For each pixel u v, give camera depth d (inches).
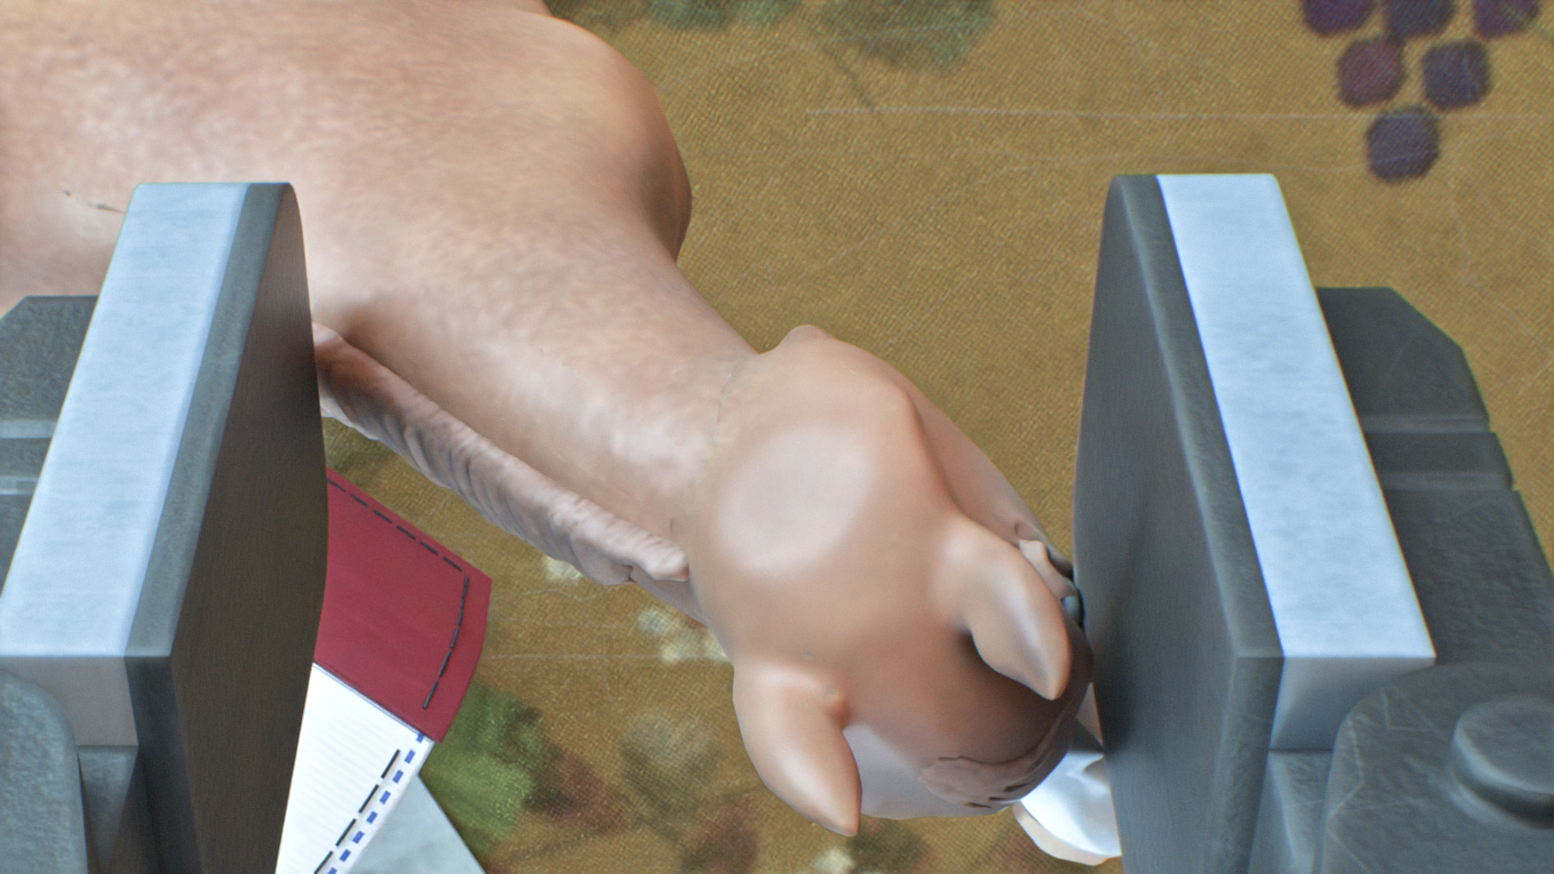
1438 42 11.57
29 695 3.61
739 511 4.39
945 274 12.10
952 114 11.78
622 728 13.16
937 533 4.27
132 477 4.06
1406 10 11.52
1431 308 12.08
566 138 5.39
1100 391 4.90
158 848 3.96
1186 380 4.17
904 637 4.28
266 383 4.56
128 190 5.35
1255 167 11.84
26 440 4.44
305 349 5.01
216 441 4.13
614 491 4.59
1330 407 4.10
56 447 4.13
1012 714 4.40
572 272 4.91
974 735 4.39
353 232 5.16
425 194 5.18
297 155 5.31
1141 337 4.45
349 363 5.07
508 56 5.62
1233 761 3.76
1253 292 4.36
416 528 11.63
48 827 3.40
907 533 4.27
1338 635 3.68
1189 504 4.01
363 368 5.05
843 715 4.34
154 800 3.90
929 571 4.27
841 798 4.18
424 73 5.48
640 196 5.44
